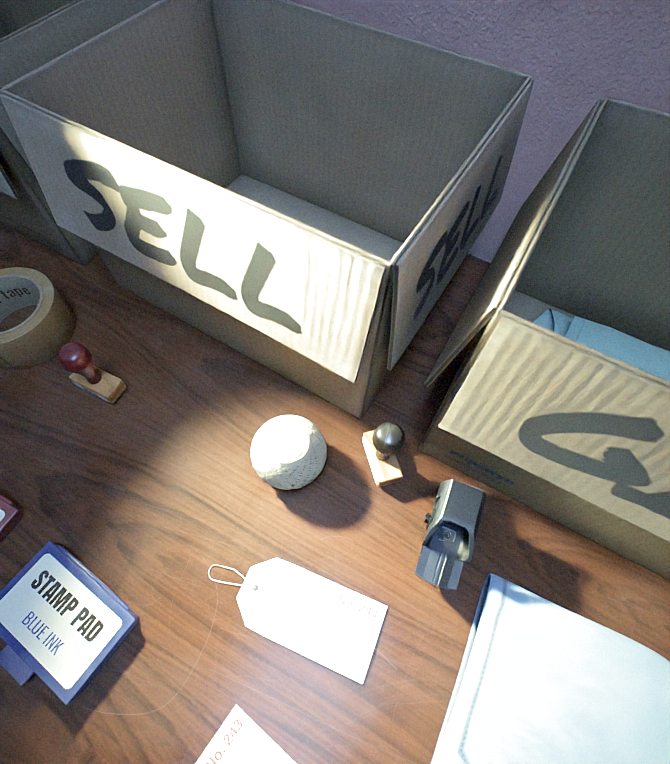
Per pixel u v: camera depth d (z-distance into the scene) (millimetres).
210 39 468
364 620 359
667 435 233
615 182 381
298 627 355
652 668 334
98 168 326
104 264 542
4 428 436
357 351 314
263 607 362
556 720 317
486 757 306
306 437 383
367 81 425
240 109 534
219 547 386
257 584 370
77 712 328
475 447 367
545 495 370
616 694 326
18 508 392
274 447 378
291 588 369
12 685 335
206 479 415
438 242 302
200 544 387
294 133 519
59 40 398
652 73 356
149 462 422
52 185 375
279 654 348
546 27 368
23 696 332
